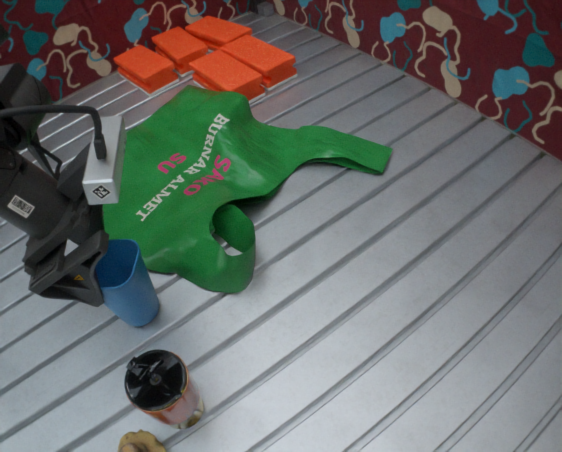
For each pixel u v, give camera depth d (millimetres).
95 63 889
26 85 361
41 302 559
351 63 829
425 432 404
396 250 545
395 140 683
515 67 584
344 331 486
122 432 439
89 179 324
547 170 598
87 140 778
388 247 549
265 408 442
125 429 441
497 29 571
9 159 338
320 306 510
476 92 674
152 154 712
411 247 545
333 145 646
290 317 505
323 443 412
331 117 727
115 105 841
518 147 635
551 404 397
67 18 790
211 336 502
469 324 470
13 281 588
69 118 839
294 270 545
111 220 635
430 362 449
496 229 545
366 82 782
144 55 867
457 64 674
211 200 581
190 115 716
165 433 435
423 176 618
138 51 885
